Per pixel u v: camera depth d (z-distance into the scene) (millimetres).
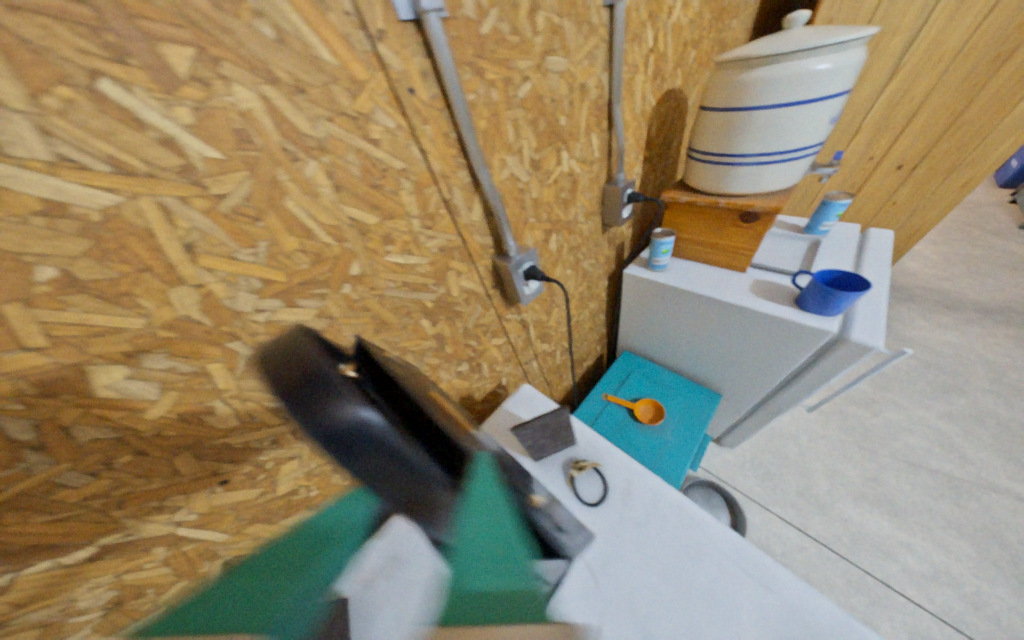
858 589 743
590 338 933
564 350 809
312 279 267
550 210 491
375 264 305
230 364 247
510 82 333
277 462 316
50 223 159
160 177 180
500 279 463
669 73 595
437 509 92
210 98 182
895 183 1018
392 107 257
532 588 55
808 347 553
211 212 202
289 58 199
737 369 720
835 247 672
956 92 812
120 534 240
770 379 671
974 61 759
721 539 317
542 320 636
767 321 574
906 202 1072
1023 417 960
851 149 936
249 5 178
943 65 768
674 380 858
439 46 249
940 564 751
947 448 932
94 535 228
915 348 1206
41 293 166
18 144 144
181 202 190
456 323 435
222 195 203
